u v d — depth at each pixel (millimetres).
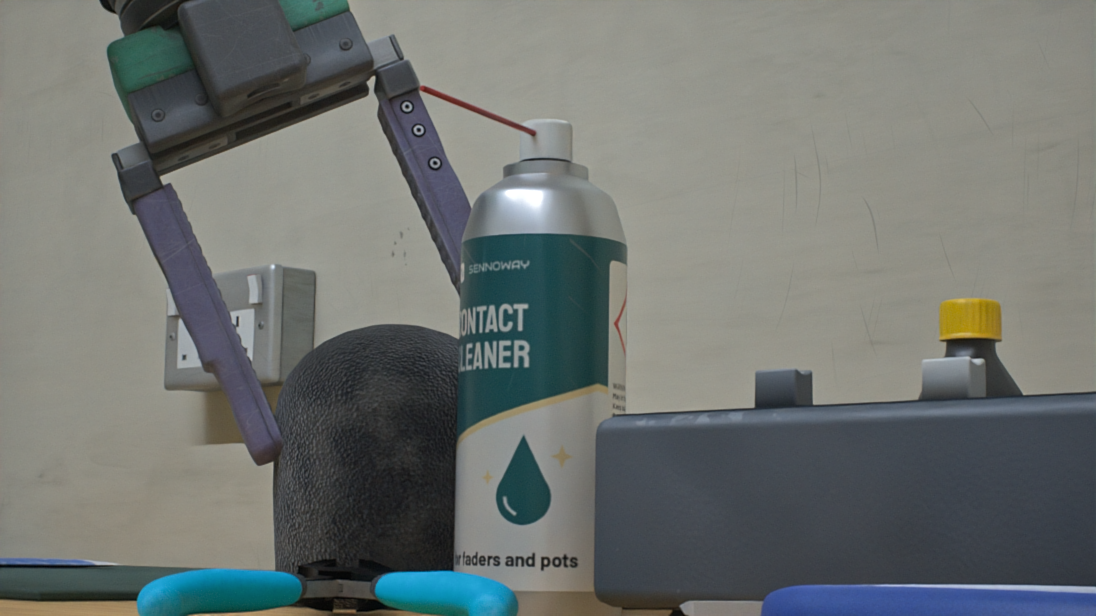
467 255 611
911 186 1043
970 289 1009
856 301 1064
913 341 1034
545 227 596
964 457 428
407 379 632
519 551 586
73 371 1704
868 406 450
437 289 1337
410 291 1359
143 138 668
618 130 1217
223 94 634
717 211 1148
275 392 1471
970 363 460
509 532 588
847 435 450
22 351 1778
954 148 1025
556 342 593
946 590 347
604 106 1228
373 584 552
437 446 631
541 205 599
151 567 1276
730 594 469
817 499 454
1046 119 984
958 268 1016
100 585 737
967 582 425
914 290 1036
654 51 1199
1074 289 963
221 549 1507
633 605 494
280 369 1417
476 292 604
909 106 1049
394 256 1376
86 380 1686
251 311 1432
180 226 657
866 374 1055
